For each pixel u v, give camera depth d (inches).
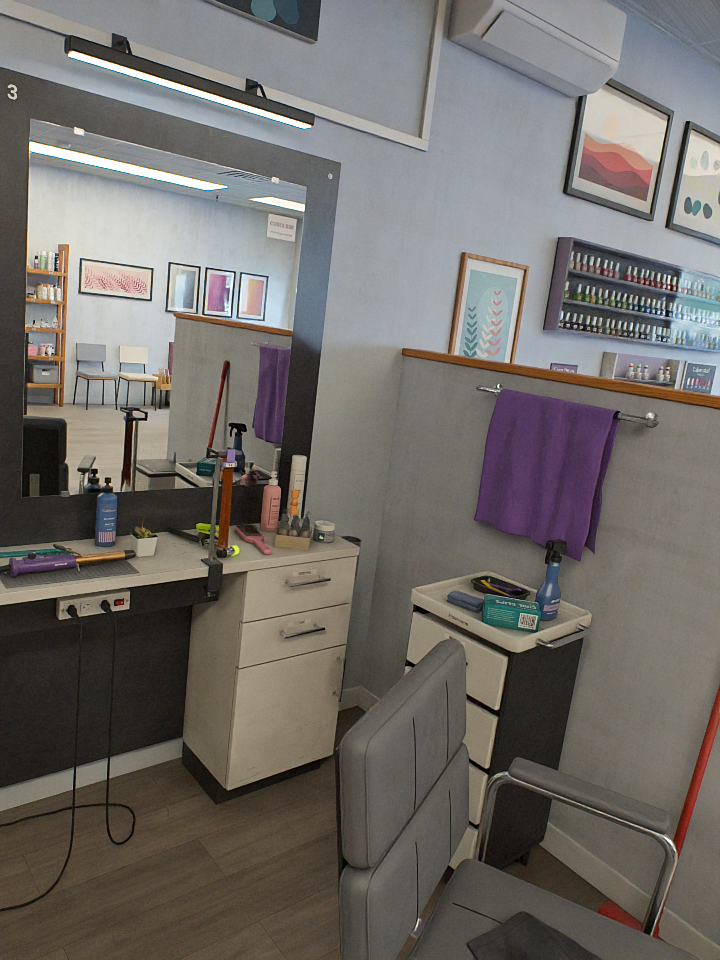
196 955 72.03
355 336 104.37
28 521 81.21
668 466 78.68
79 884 78.88
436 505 106.36
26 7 70.17
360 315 104.05
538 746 83.06
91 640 89.17
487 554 99.11
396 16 96.25
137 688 94.67
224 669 90.49
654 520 80.17
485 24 97.94
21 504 80.32
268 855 86.29
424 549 108.67
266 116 84.33
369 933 41.85
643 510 81.13
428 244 108.69
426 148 103.43
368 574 117.04
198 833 88.50
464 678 54.80
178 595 87.33
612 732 85.22
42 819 87.75
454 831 53.22
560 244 125.75
